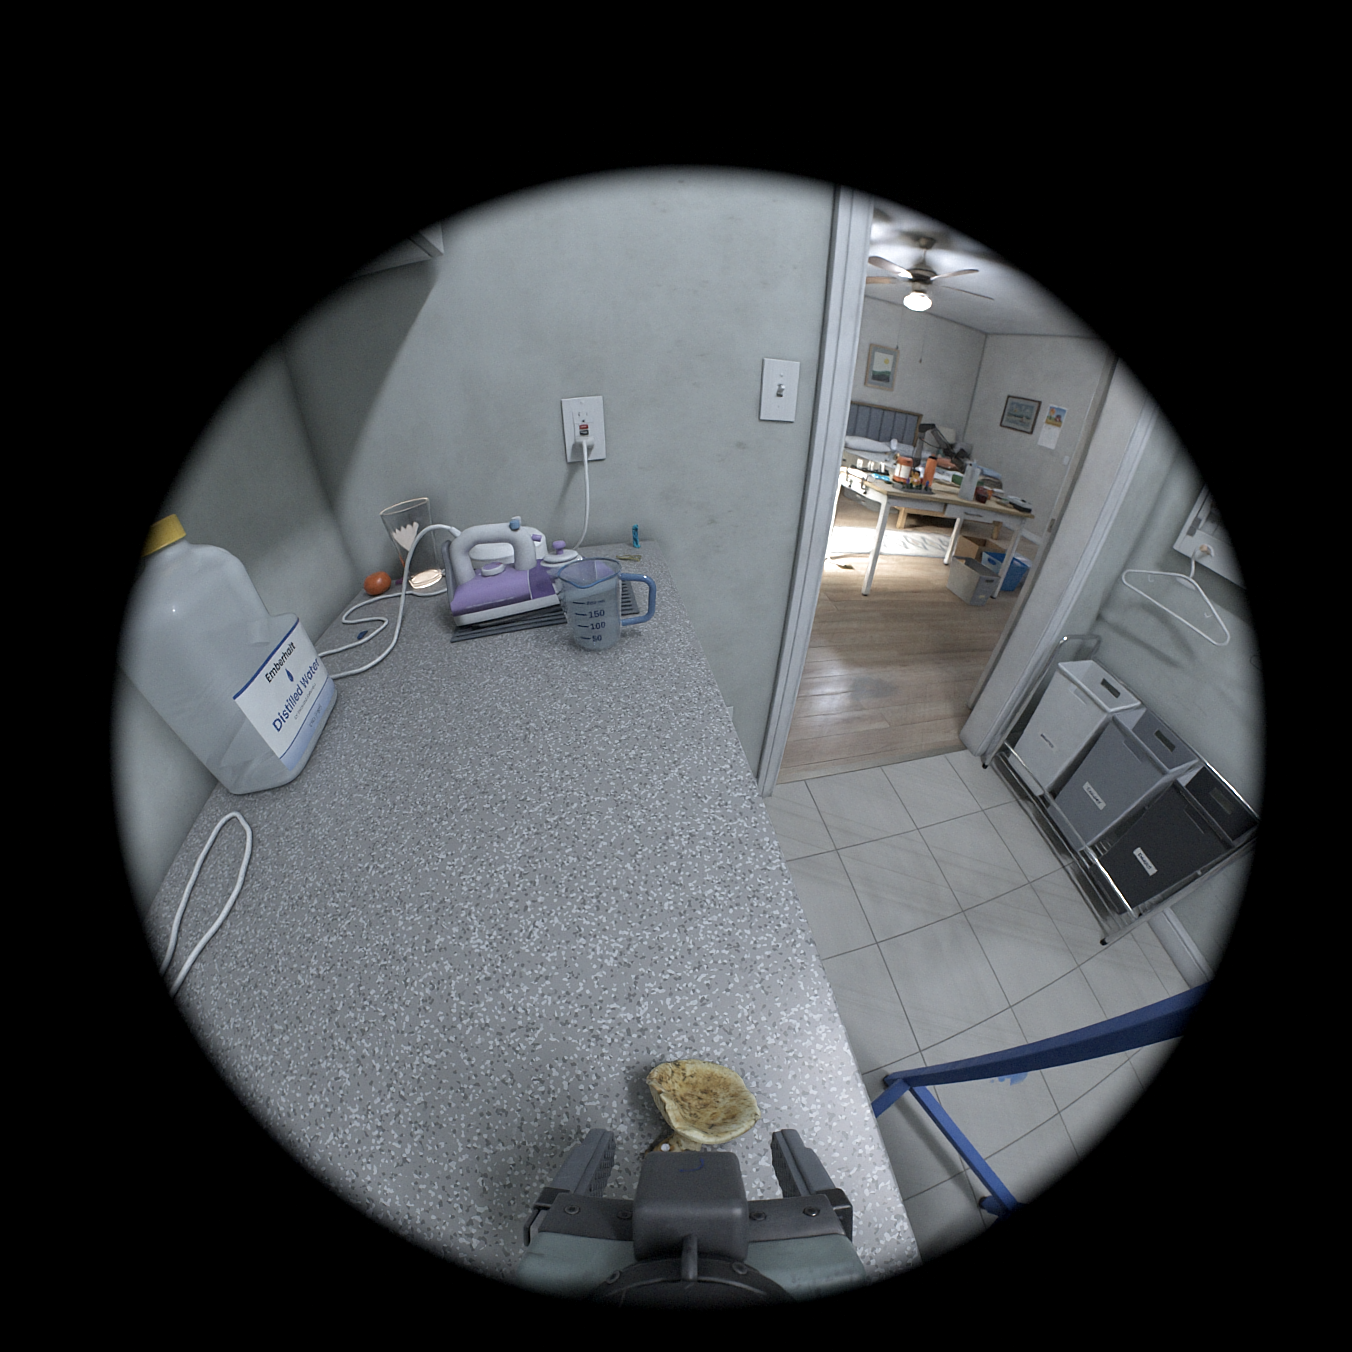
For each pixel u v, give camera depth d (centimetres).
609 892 28.3
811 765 158.2
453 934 25.3
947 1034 88.1
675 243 41.8
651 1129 17.7
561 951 25.1
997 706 144.6
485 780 35.2
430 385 49.9
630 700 42.9
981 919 111.1
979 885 119.6
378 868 28.3
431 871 28.6
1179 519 78.2
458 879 28.3
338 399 46.3
